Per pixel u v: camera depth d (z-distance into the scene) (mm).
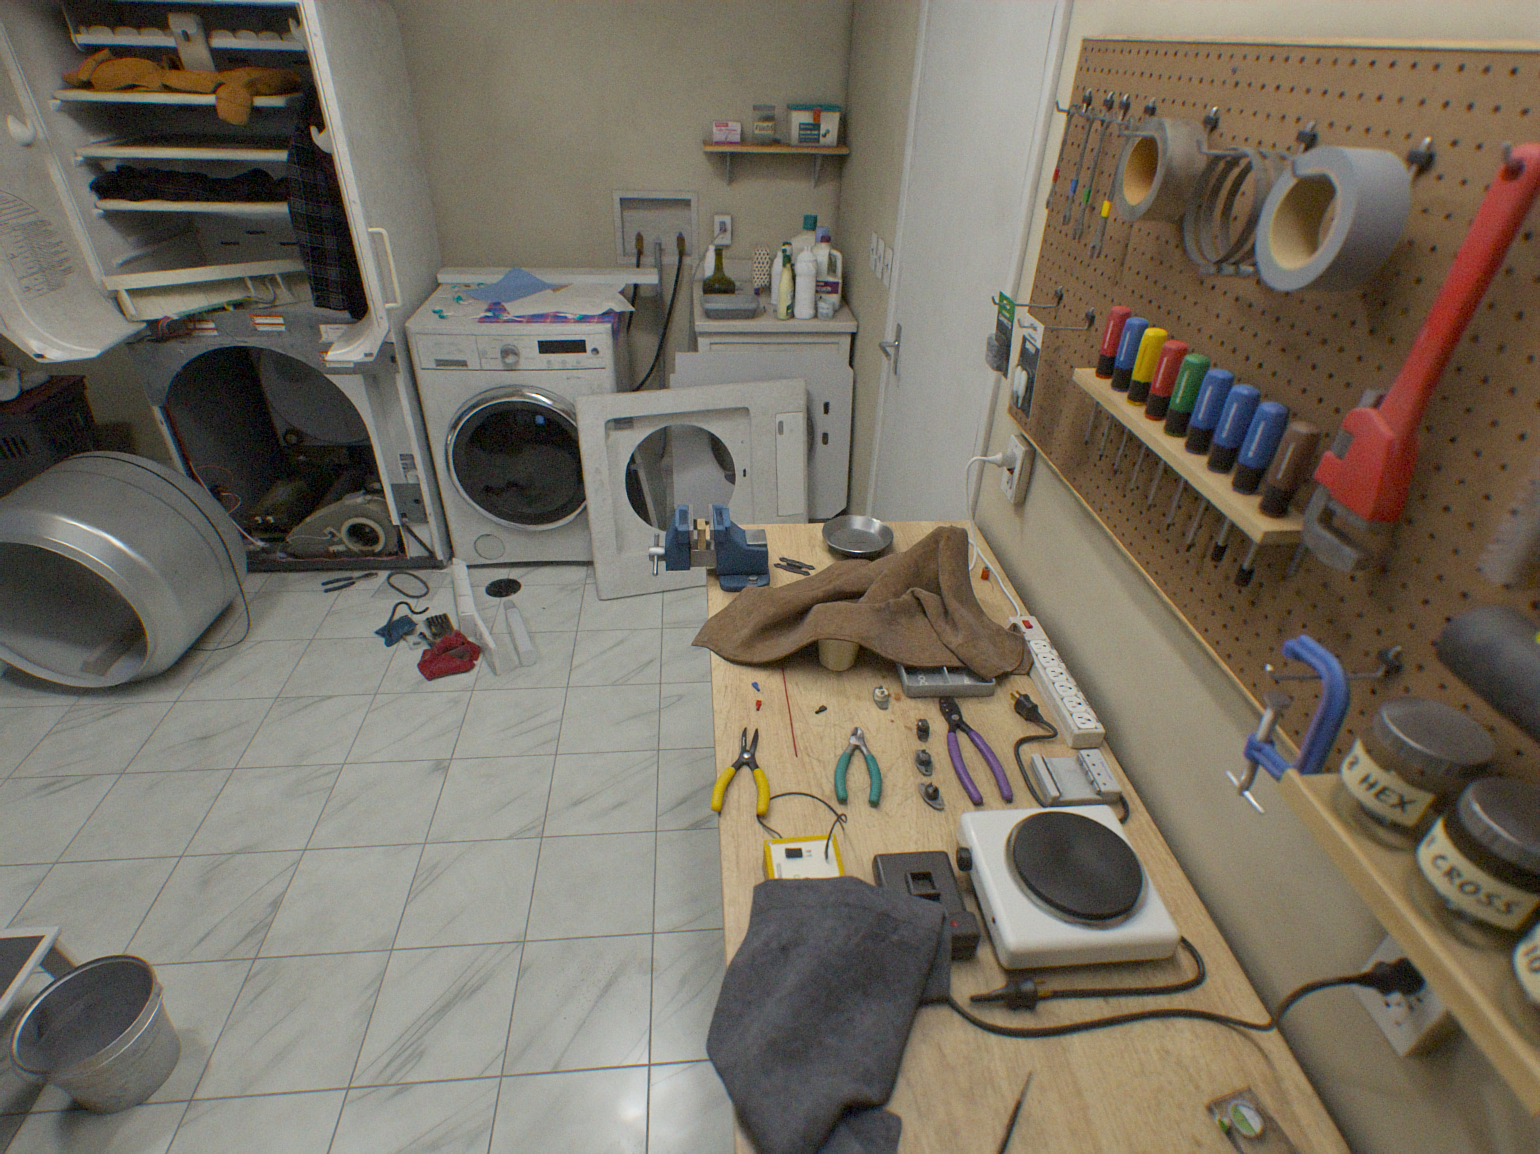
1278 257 746
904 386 2486
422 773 2382
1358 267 689
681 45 3089
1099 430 1253
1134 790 1201
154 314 2623
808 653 1443
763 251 3301
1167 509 1079
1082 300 1296
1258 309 898
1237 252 837
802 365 3105
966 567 1521
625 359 3400
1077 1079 863
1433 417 690
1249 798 834
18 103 2244
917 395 2347
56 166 2351
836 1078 838
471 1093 1674
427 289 3108
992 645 1446
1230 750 1005
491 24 3002
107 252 2561
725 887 1044
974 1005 926
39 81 2307
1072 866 993
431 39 3011
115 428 3704
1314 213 748
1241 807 988
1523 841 547
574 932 1978
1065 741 1279
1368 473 693
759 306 3084
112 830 2186
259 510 3230
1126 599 1238
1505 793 582
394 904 2027
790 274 3043
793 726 1290
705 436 3180
